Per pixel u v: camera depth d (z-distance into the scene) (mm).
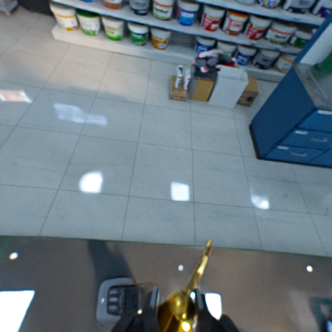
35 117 1931
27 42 2571
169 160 1923
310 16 2494
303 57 1680
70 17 2534
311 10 2633
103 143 1899
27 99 2041
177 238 1519
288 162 2165
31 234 1367
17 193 1503
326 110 1454
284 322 493
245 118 2498
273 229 1704
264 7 2390
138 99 2345
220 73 2391
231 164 2032
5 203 1452
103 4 2456
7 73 2197
